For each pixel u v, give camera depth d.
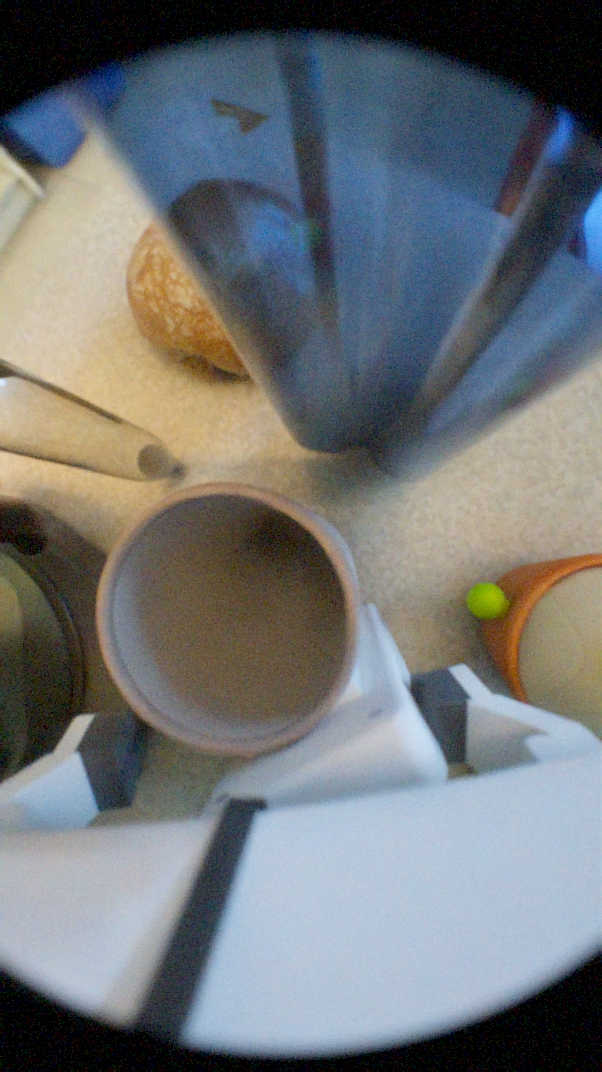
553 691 0.152
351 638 0.103
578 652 0.146
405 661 0.235
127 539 0.110
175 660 0.140
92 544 0.258
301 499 0.241
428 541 0.232
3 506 0.147
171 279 0.188
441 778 0.089
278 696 0.137
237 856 0.054
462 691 0.103
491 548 0.228
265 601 0.240
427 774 0.088
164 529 0.124
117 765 0.098
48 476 0.262
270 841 0.059
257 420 0.243
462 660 0.231
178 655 0.144
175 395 0.249
